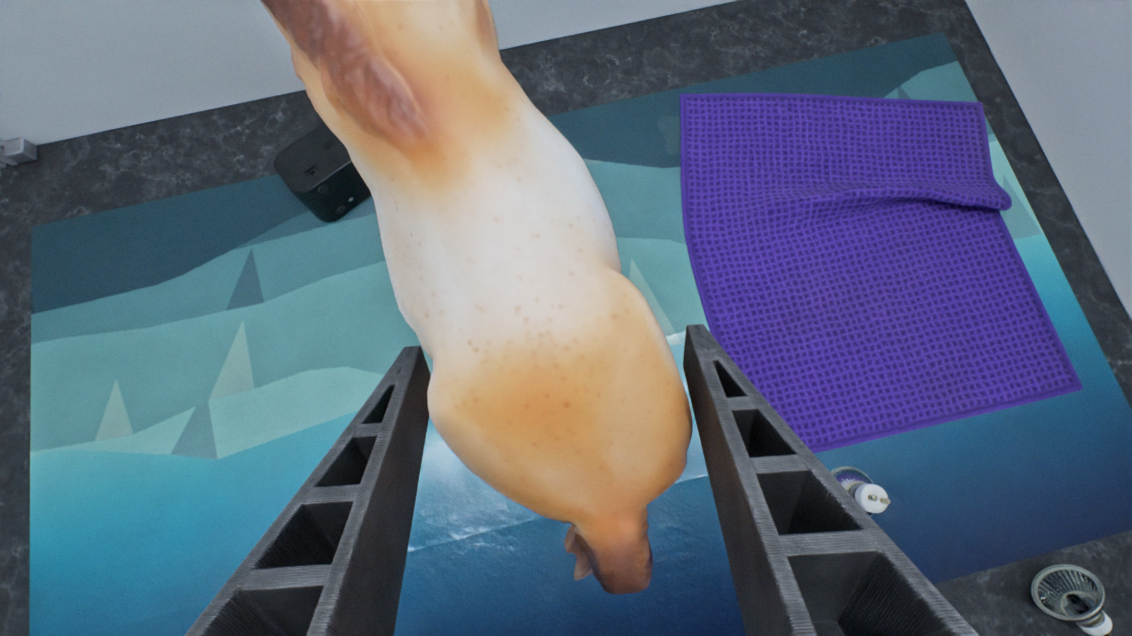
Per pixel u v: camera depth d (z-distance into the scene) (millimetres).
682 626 473
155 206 575
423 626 474
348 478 101
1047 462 507
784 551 76
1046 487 501
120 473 507
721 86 610
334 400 524
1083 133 545
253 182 582
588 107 604
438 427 106
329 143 545
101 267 558
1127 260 532
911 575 72
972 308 542
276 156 551
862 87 609
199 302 549
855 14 635
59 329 542
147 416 520
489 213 99
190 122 602
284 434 516
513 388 97
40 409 522
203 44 525
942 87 608
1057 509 496
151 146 595
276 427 517
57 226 570
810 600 85
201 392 526
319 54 86
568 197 105
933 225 564
